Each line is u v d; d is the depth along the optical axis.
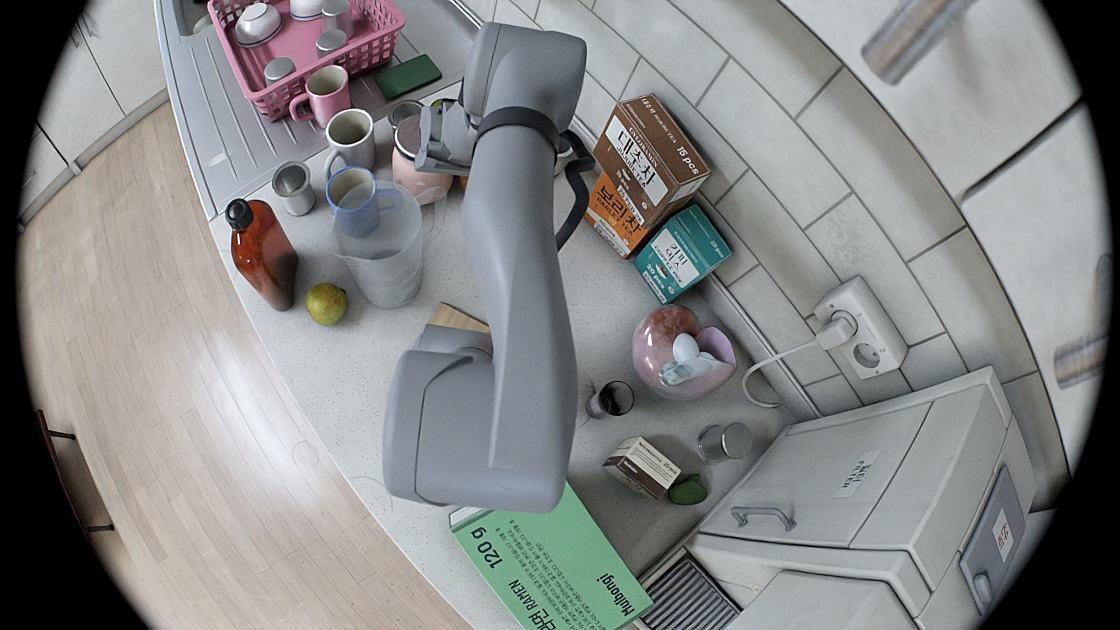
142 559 0.933
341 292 0.620
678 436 0.690
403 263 0.696
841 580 0.305
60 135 1.085
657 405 0.701
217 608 0.971
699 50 0.532
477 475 0.179
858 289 0.504
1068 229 0.083
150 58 1.286
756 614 0.345
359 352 0.635
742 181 0.599
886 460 0.411
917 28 0.071
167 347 1.255
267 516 1.166
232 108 0.722
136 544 0.948
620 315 0.741
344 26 0.793
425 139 0.494
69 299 1.159
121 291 1.257
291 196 0.620
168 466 1.113
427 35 0.873
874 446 0.456
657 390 0.658
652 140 0.575
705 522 0.628
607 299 0.746
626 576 0.454
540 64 0.277
